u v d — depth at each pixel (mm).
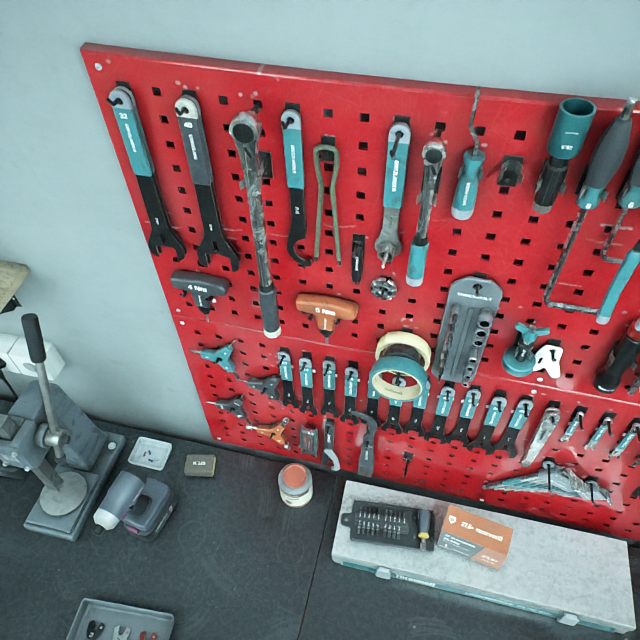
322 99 696
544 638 1239
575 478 1150
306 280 950
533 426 1103
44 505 1393
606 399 989
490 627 1253
